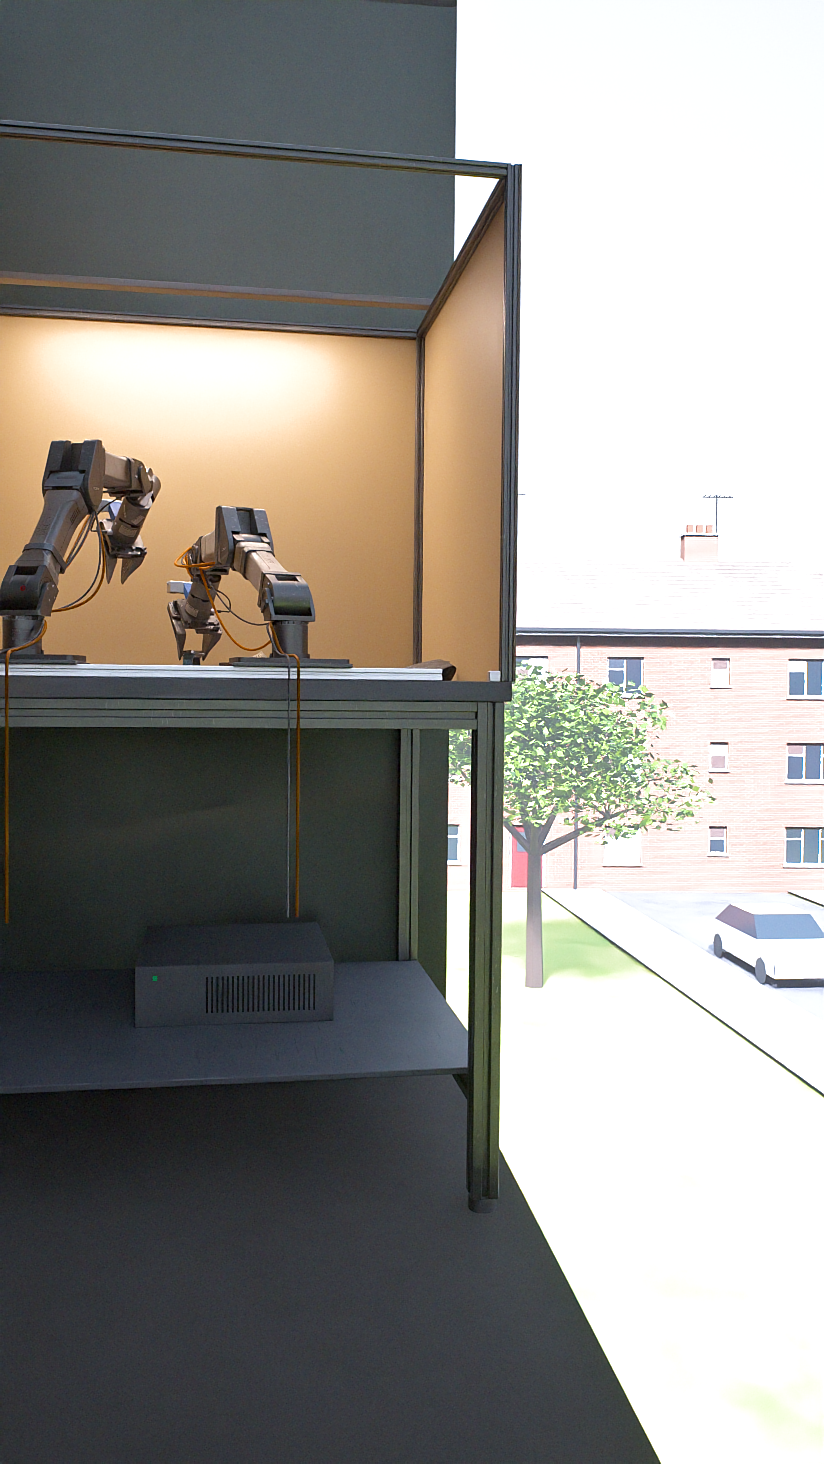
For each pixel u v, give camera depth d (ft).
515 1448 4.476
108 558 7.865
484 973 6.453
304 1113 8.000
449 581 8.178
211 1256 5.969
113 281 8.274
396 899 9.308
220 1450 4.448
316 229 9.314
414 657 9.282
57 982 8.423
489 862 6.471
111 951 9.287
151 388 8.956
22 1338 5.200
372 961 9.549
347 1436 4.539
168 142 6.010
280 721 6.226
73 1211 6.467
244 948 7.845
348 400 9.201
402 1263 5.916
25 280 8.196
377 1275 5.792
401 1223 6.360
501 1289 5.668
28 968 9.211
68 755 9.199
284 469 9.137
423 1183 6.881
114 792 9.252
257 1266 5.870
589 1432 4.578
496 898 6.447
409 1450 4.458
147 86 9.119
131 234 9.138
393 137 9.367
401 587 9.315
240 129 9.217
